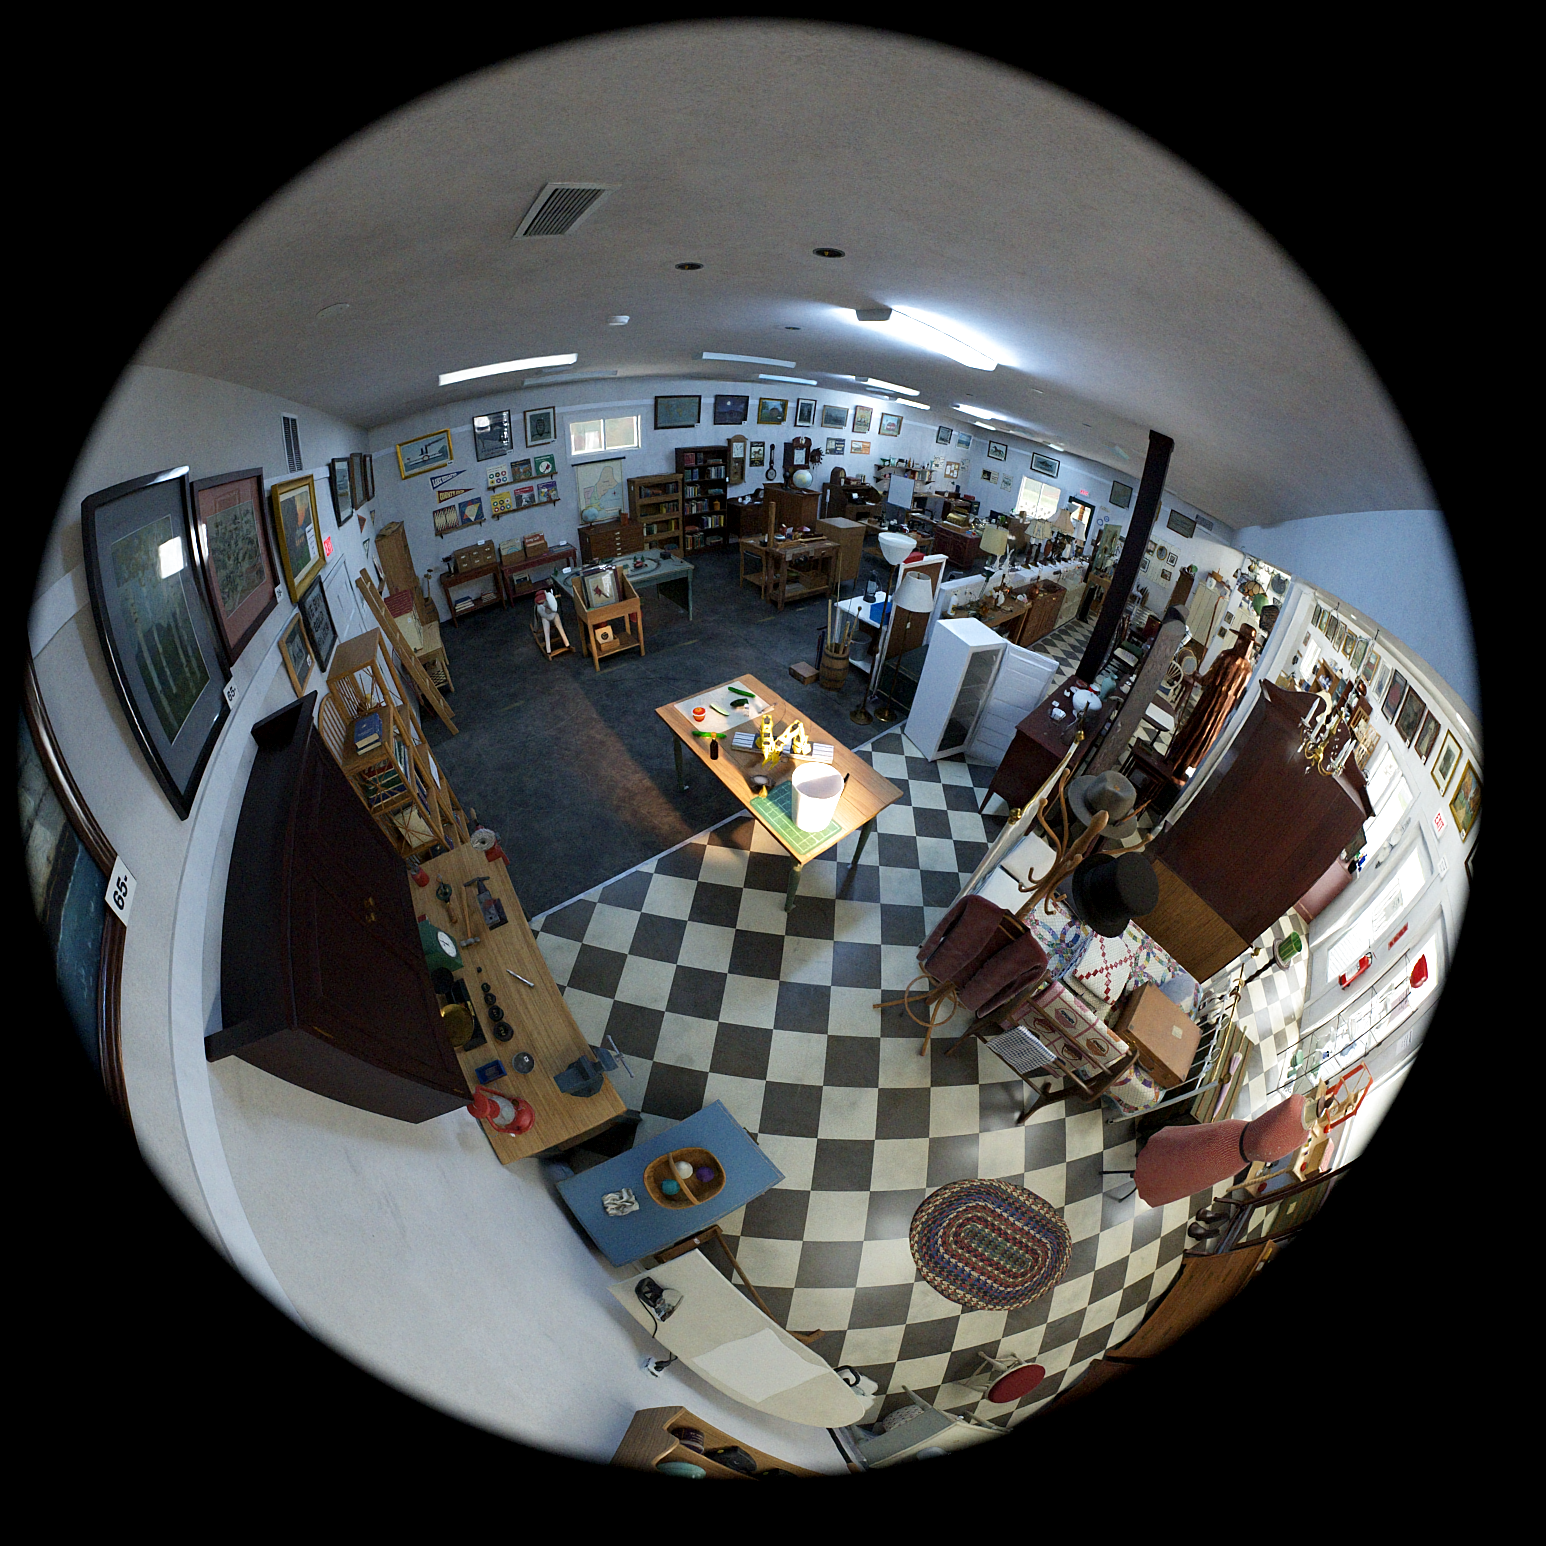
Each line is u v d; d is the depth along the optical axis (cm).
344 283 36.3
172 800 36.5
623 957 249.4
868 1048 211.3
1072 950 199.2
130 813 22.4
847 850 316.5
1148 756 315.3
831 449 843.2
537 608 477.3
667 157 32.0
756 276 118.7
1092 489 879.1
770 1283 107.9
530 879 284.5
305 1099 40.8
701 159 34.0
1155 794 339.1
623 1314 63.9
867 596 463.5
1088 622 705.0
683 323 207.5
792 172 39.4
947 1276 98.9
